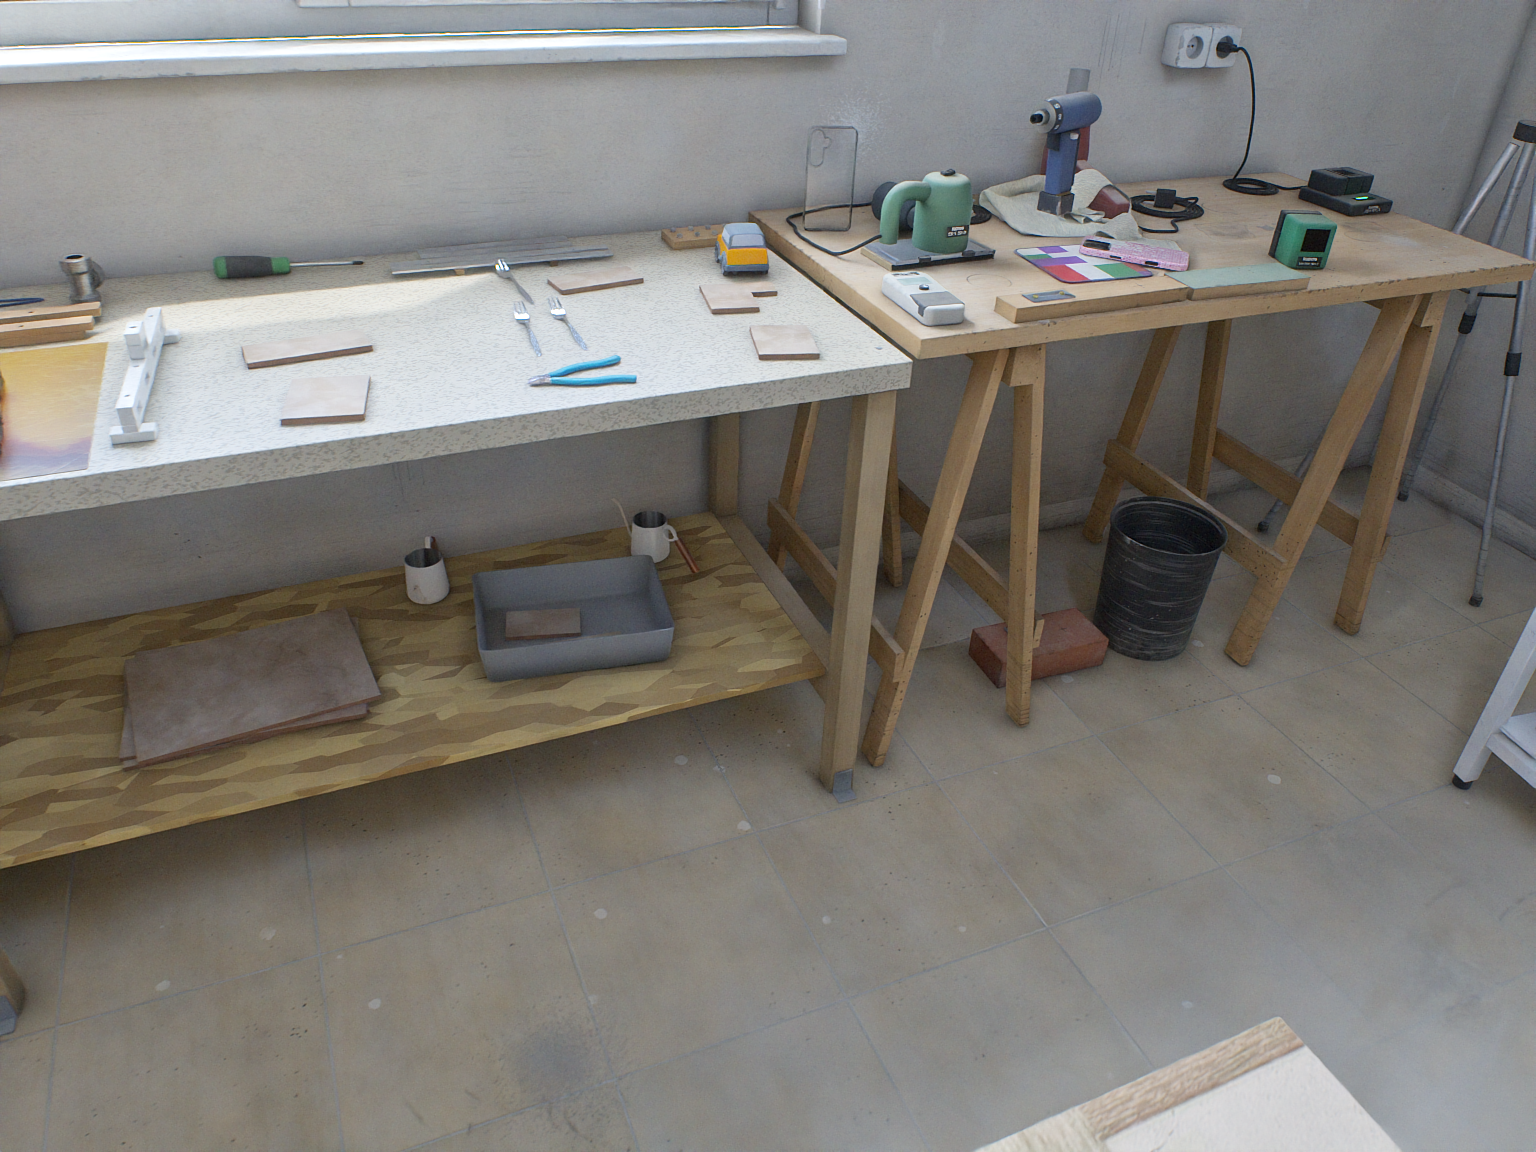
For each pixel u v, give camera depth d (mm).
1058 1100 1449
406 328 1485
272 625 1805
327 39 1618
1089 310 1576
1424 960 1654
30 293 1542
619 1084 1443
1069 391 2449
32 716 1635
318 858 1733
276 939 1605
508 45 1627
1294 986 1609
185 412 1257
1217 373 2466
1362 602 2287
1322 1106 683
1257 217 2039
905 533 2479
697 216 1910
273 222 1657
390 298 1574
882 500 1604
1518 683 1827
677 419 1371
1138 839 1838
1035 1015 1554
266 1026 1489
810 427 2113
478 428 1275
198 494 1824
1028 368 1597
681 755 1960
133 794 1515
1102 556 2562
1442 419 2780
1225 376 2615
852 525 1618
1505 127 2500
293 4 1595
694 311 1578
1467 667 2265
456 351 1428
